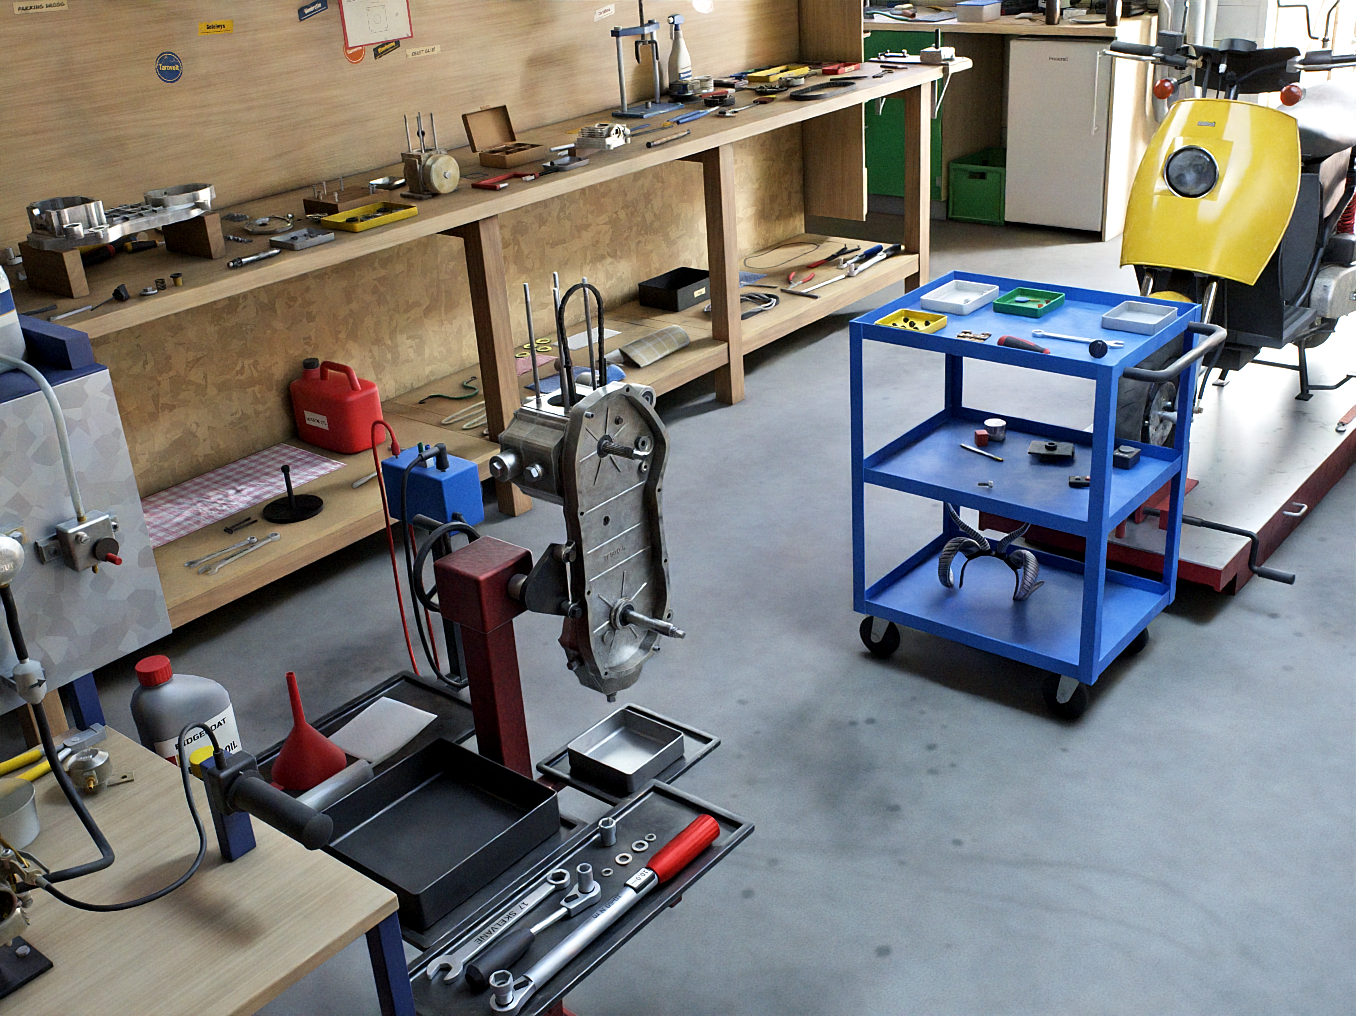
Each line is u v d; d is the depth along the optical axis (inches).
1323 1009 86.93
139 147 139.73
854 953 93.77
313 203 141.54
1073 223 249.21
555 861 67.88
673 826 70.20
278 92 150.39
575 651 73.72
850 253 217.65
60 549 52.88
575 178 152.43
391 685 83.67
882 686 122.85
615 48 188.15
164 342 146.51
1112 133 239.12
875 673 124.81
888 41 258.70
